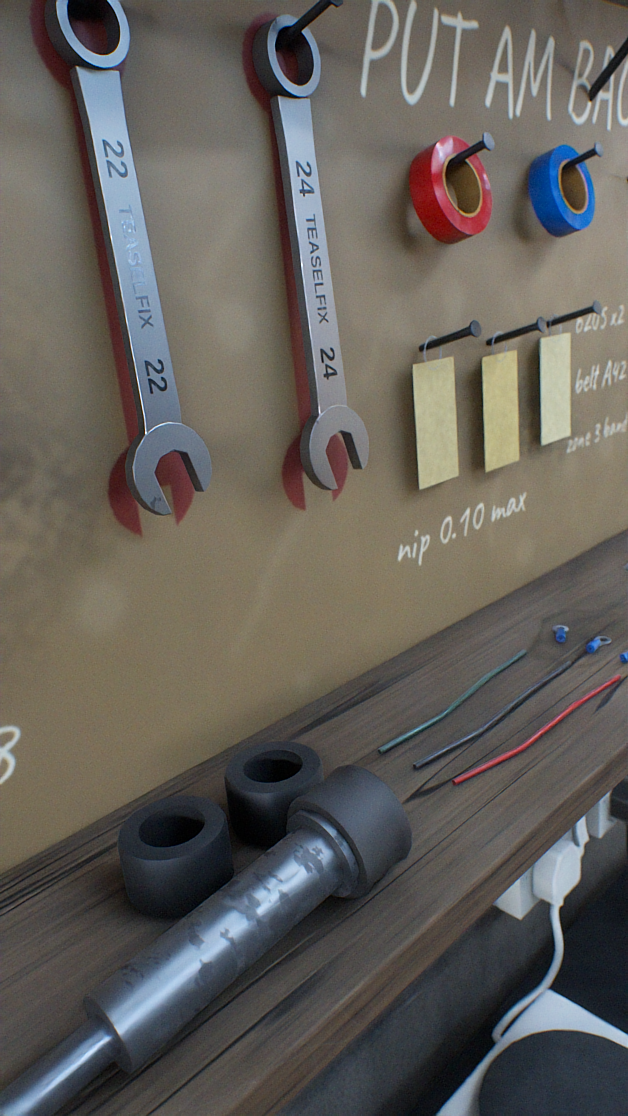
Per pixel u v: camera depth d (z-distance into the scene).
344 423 0.498
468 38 0.555
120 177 0.382
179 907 0.361
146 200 0.408
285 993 0.319
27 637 0.399
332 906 0.362
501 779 0.440
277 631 0.516
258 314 0.467
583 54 0.652
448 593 0.638
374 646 0.585
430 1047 0.756
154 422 0.407
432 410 0.573
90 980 0.335
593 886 0.956
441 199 0.521
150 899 0.361
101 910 0.374
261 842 0.403
